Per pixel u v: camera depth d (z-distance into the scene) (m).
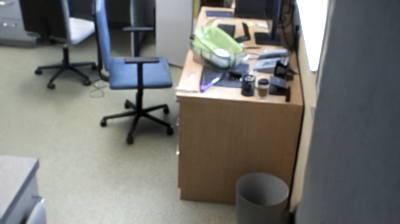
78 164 3.573
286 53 3.253
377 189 0.485
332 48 0.868
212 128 3.016
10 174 1.971
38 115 4.098
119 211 3.183
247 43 3.603
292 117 2.933
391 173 0.444
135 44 4.009
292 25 4.037
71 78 4.663
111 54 5.139
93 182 3.412
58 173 3.478
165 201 3.281
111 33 5.601
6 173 1.975
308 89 2.840
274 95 2.968
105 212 3.170
